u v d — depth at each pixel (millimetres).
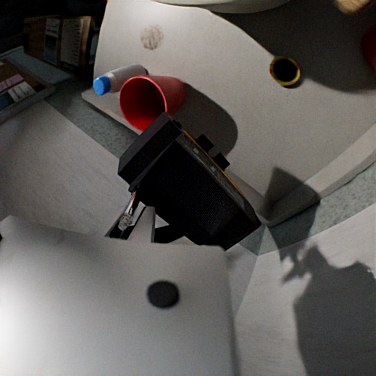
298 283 185
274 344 134
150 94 314
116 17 211
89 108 368
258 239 357
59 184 248
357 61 109
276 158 307
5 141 220
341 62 128
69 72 411
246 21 159
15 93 266
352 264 121
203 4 93
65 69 407
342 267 133
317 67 159
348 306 91
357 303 83
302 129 242
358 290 92
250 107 266
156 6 179
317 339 93
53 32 287
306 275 182
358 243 129
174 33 217
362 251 117
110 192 284
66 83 388
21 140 243
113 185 294
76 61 365
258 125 282
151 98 321
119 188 296
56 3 633
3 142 216
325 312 112
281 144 283
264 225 387
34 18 228
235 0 80
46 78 367
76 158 287
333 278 136
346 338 64
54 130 293
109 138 344
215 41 205
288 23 131
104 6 271
